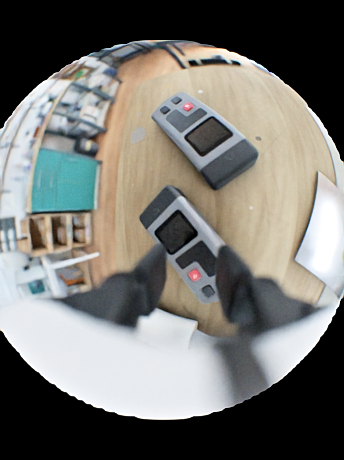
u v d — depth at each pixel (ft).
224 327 0.418
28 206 2.582
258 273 0.350
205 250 0.354
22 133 2.166
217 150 0.302
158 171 0.489
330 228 0.181
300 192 0.254
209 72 0.284
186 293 0.490
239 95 0.273
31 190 2.574
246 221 0.359
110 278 0.165
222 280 0.213
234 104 0.298
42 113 2.054
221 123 0.280
